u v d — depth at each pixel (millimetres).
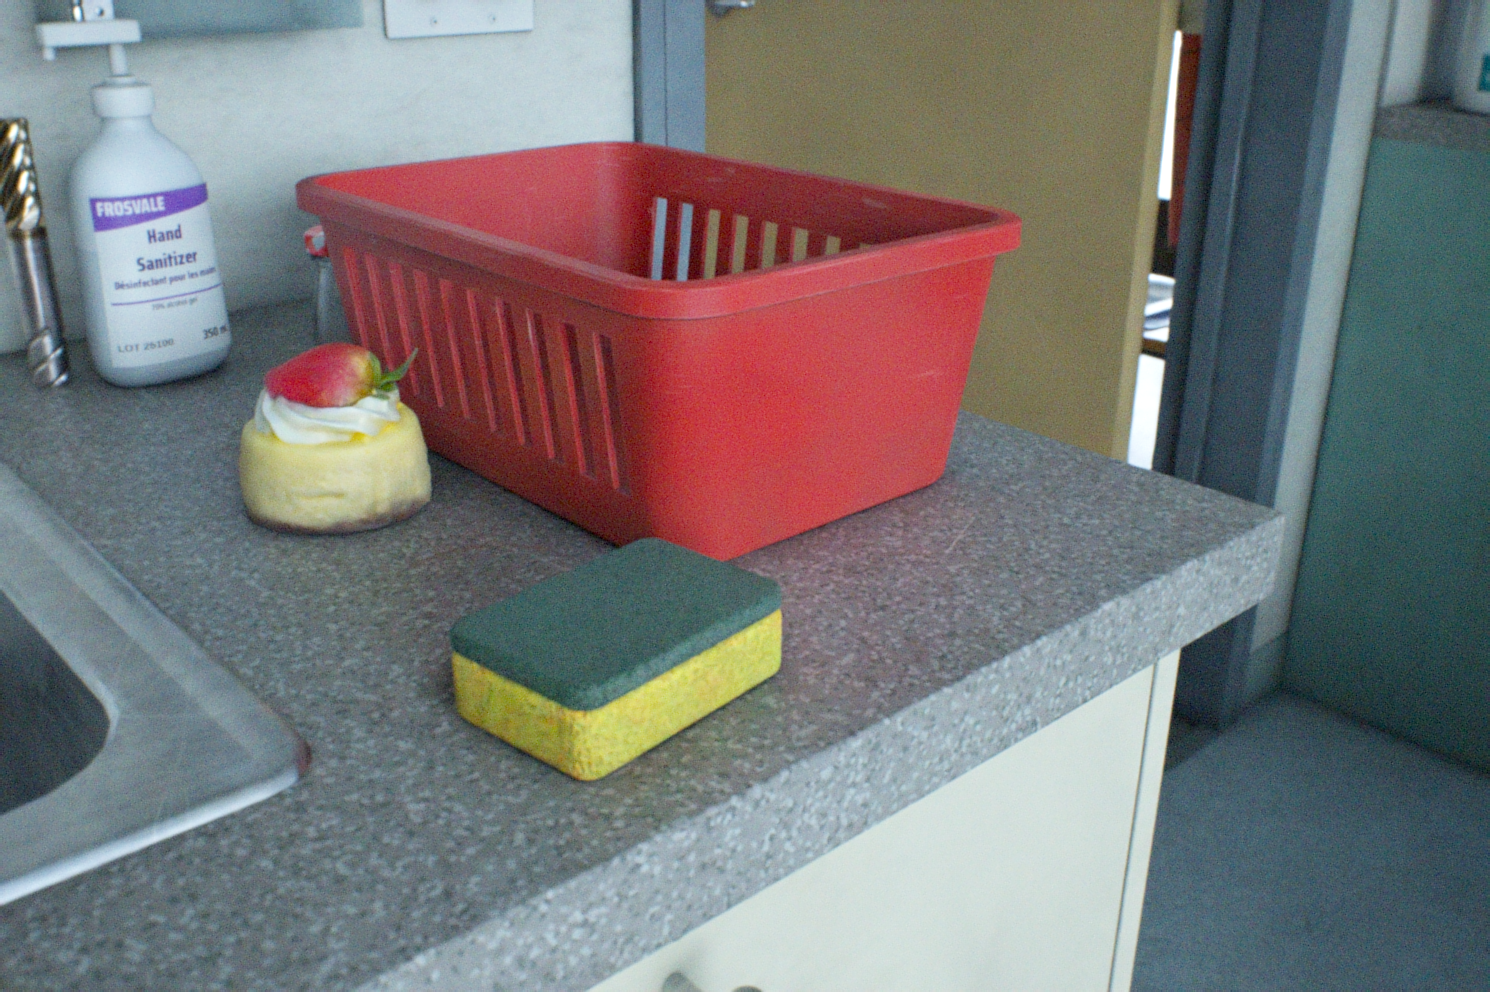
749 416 528
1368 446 2035
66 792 402
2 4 763
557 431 684
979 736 488
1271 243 1856
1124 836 684
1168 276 4757
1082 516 601
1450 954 1661
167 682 460
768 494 554
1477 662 1993
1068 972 687
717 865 411
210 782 405
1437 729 2064
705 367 502
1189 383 1987
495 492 621
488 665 425
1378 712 2129
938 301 578
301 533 576
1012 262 2182
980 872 598
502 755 427
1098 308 2078
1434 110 1884
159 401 735
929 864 568
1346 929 1704
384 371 610
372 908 360
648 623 439
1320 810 1935
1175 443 2048
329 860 378
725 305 485
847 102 2370
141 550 562
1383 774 2018
